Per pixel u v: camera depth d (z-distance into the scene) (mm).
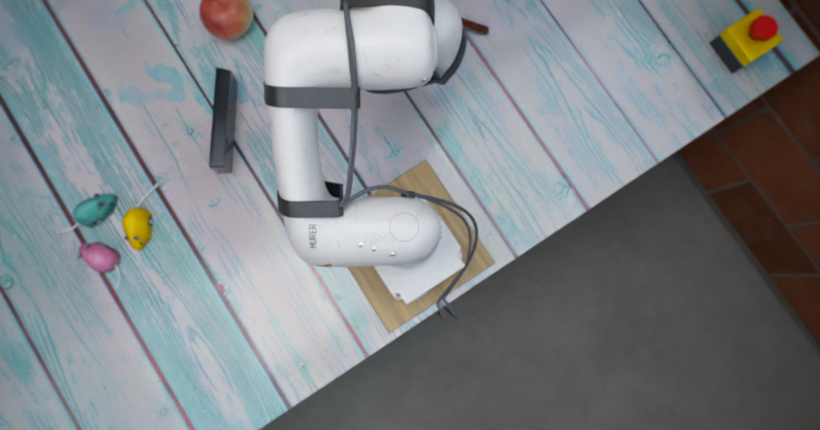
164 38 877
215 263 832
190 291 826
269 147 856
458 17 626
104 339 816
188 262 832
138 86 867
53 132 856
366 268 824
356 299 826
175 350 815
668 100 870
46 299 823
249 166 851
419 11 483
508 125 863
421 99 867
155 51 875
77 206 810
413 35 478
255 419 803
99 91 865
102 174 848
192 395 806
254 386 809
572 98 869
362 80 498
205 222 840
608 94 871
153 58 873
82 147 853
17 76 868
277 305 824
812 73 1053
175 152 853
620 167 855
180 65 872
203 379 809
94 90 866
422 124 862
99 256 800
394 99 867
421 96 868
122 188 846
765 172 1333
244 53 875
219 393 807
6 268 829
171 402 805
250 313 822
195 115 861
